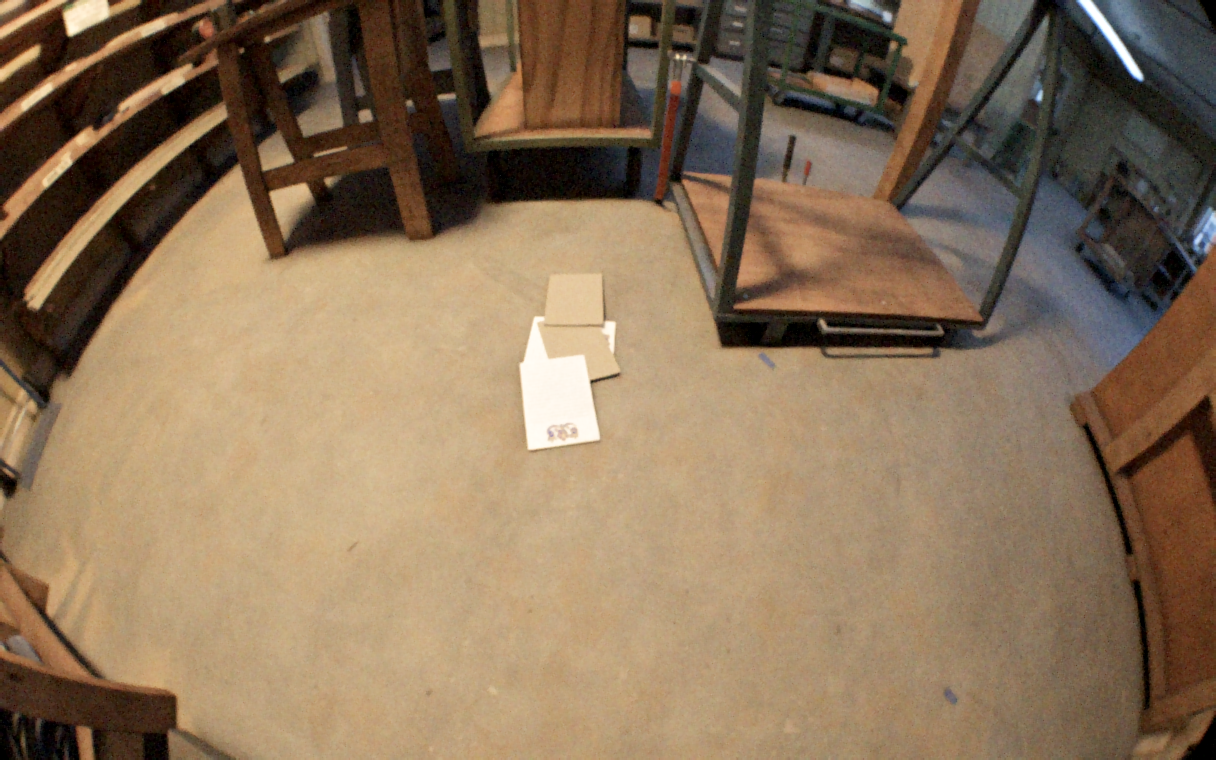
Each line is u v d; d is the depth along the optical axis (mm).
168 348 803
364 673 438
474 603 526
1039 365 851
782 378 790
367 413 714
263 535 545
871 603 512
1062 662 327
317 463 643
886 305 790
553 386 745
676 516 620
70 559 354
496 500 628
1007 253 680
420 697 430
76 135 514
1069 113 2935
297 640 447
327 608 490
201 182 1660
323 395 734
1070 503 558
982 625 445
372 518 592
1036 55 1460
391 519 595
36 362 580
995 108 2269
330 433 682
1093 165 2926
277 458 640
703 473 665
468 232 1070
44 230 539
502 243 1036
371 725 389
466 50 1205
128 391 697
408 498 619
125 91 794
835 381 788
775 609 523
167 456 602
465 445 685
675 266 991
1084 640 332
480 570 558
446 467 658
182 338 827
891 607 503
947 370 819
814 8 1481
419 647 477
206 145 1518
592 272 967
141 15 617
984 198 1718
